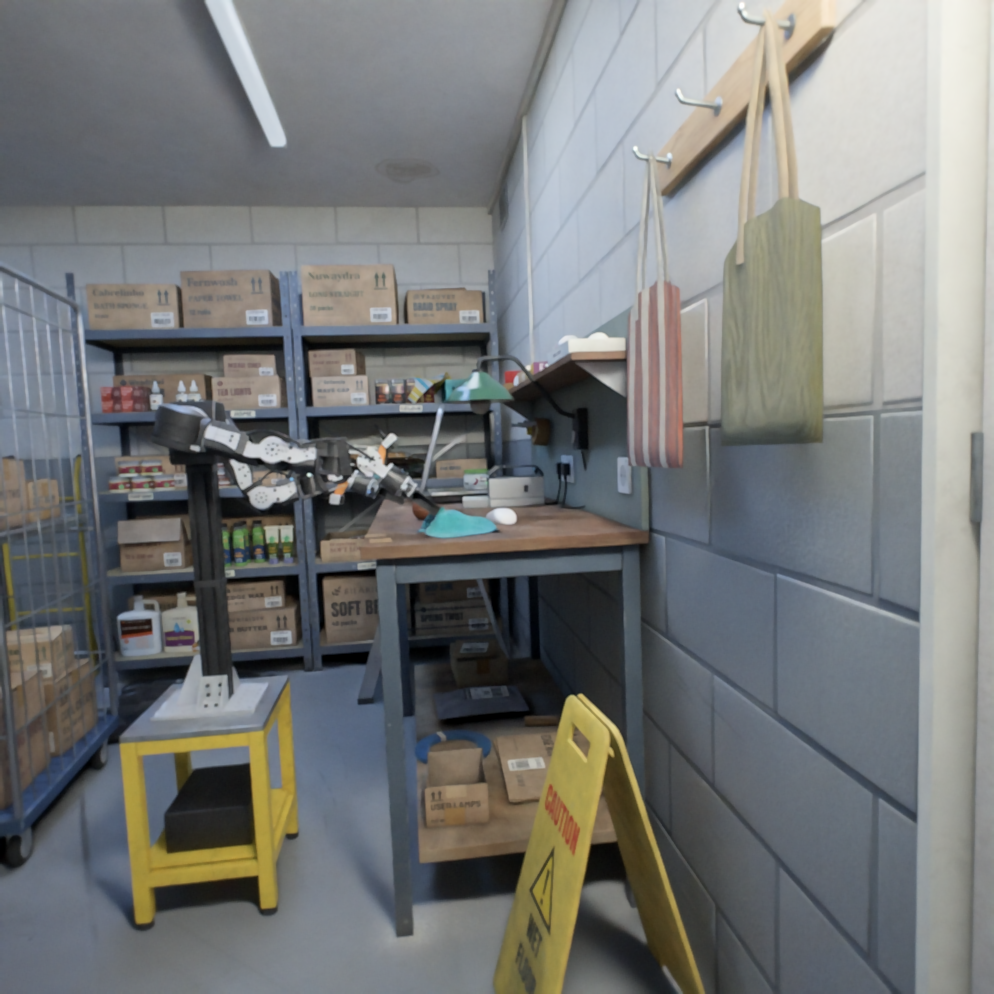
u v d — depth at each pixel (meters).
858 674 0.847
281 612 3.514
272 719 1.745
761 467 1.058
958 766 0.733
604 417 1.803
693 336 1.282
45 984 1.479
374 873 1.822
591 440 1.943
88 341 3.401
